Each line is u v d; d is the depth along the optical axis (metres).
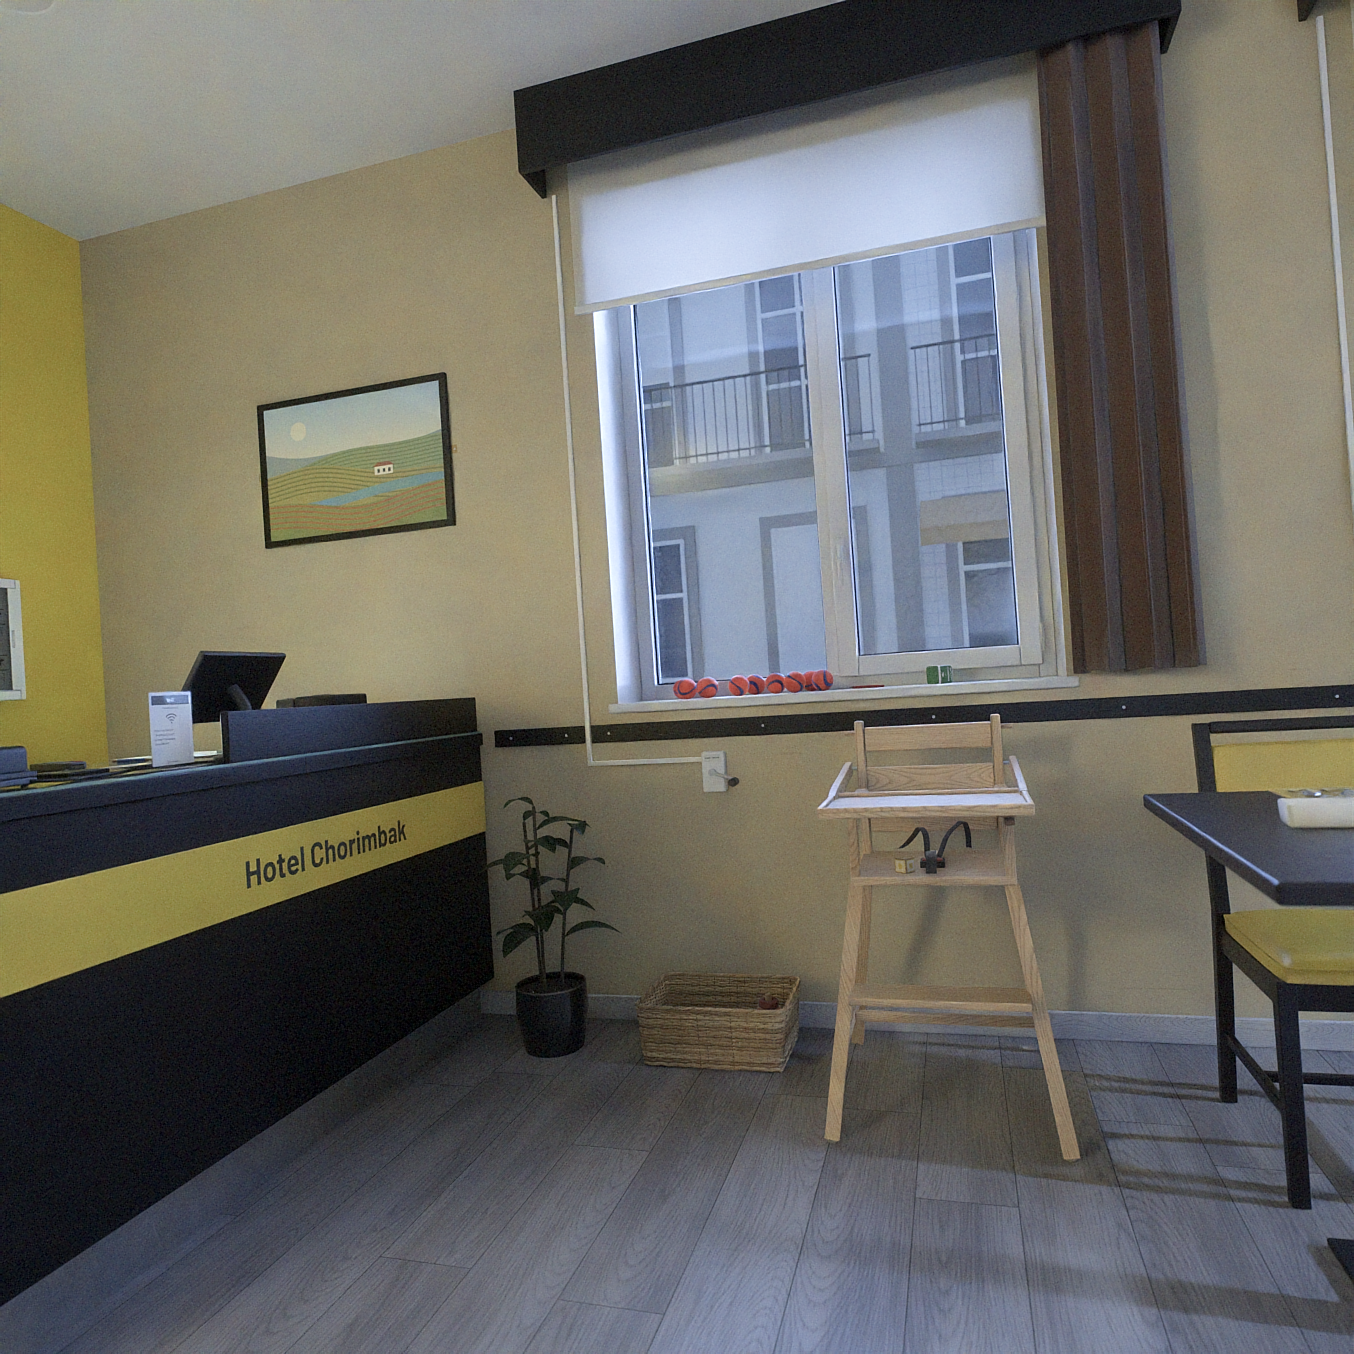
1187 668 2.439
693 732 2.815
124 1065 1.670
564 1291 1.589
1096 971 2.507
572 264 2.933
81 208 3.293
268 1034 2.013
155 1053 1.734
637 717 2.881
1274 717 2.382
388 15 2.467
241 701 2.226
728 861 2.800
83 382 3.493
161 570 3.411
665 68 2.665
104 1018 1.638
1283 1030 1.686
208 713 2.224
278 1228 1.840
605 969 2.917
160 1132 1.733
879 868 2.224
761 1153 2.011
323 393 3.203
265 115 2.847
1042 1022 1.971
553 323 2.953
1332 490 2.341
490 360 3.018
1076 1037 2.508
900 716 2.639
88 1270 1.619
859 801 2.056
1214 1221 1.667
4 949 1.473
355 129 2.944
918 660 2.832
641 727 2.863
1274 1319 1.414
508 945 2.550
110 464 3.476
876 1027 2.661
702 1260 1.650
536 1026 2.601
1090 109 2.419
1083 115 2.412
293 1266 1.711
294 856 2.120
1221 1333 1.392
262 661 2.292
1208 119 2.416
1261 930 1.854
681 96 2.652
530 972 2.992
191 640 3.373
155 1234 1.753
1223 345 2.410
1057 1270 1.561
